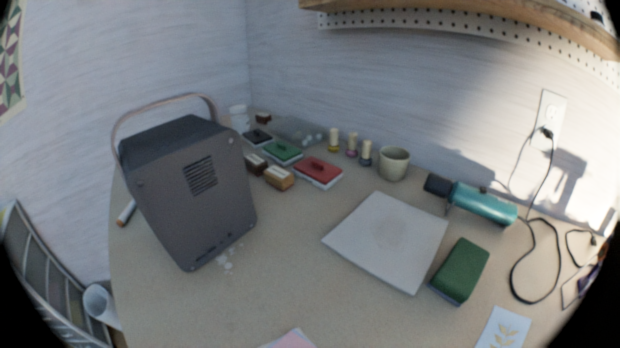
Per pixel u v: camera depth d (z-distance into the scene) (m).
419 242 0.230
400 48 0.394
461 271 0.154
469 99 0.313
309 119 0.685
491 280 0.136
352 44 0.481
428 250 0.214
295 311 0.164
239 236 0.261
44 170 0.282
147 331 0.094
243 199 0.256
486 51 0.258
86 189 0.457
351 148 0.471
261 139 0.538
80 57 0.363
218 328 0.132
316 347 0.119
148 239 0.232
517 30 0.176
